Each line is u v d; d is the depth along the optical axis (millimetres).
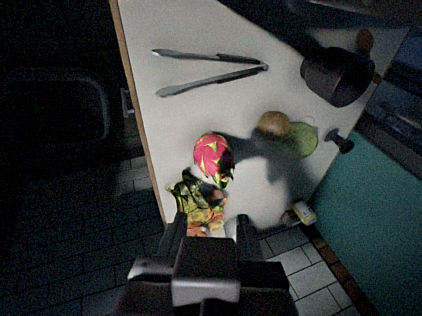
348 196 832
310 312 830
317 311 832
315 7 366
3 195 607
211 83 412
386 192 676
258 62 386
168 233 178
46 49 987
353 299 858
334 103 394
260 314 95
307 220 866
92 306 850
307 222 867
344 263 922
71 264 972
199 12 317
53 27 937
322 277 926
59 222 1131
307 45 417
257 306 100
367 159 718
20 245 1033
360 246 821
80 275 937
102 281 922
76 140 1116
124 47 319
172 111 428
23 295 871
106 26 1007
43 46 974
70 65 989
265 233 1088
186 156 529
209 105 446
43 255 999
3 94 833
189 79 391
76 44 1017
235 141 548
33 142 870
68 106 980
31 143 848
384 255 726
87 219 1147
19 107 794
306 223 872
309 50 427
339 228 912
